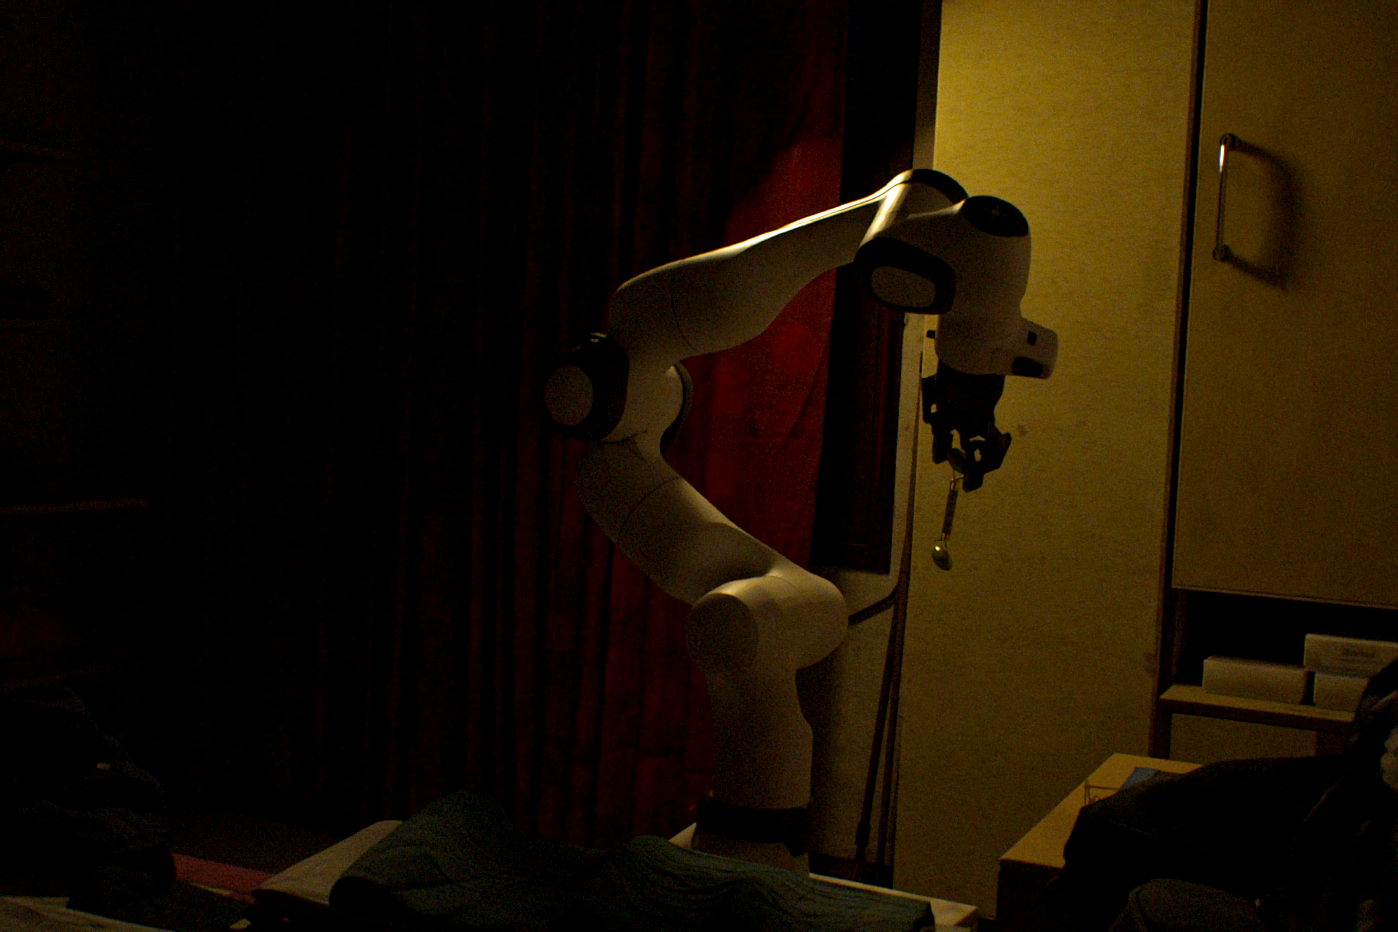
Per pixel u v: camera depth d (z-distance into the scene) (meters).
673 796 3.221
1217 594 3.187
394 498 3.407
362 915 1.272
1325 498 2.624
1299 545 2.642
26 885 1.537
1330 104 2.610
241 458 3.603
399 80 3.403
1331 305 2.615
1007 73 2.823
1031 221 2.811
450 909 1.269
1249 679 2.650
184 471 3.708
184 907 1.478
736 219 3.090
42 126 3.774
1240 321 2.673
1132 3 2.734
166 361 3.649
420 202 3.374
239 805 3.688
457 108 3.353
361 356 3.459
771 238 1.876
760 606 1.773
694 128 3.139
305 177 3.521
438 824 1.369
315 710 3.509
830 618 1.882
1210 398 2.694
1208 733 2.587
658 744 3.199
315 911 1.305
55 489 3.355
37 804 1.576
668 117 3.179
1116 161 2.750
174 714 3.723
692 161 3.142
